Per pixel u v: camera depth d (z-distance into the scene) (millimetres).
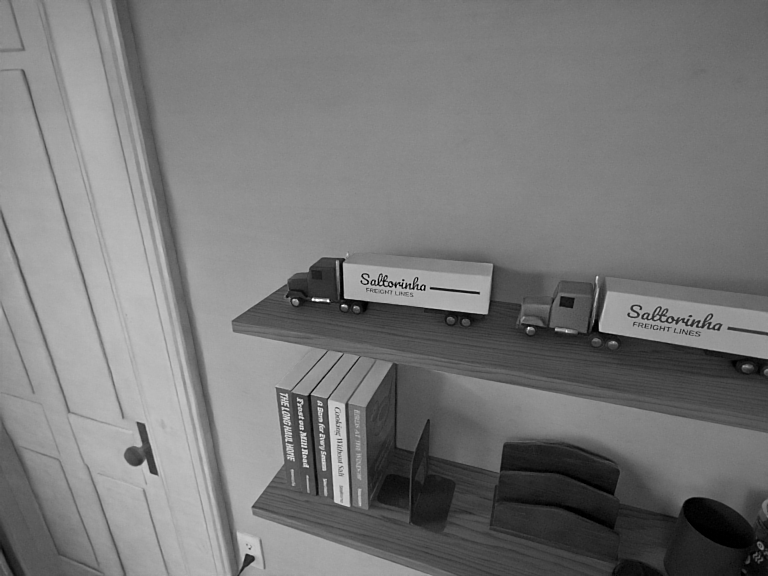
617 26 500
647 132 528
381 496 737
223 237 802
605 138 544
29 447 1444
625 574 611
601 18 503
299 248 755
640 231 569
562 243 607
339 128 654
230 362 916
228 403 966
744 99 487
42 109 875
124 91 726
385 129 631
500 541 663
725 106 494
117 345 1071
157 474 1216
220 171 752
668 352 528
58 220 985
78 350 1141
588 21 508
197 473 1052
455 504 724
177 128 749
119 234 866
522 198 603
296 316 621
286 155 699
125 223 849
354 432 660
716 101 495
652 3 483
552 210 596
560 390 482
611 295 507
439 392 767
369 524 690
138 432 1178
